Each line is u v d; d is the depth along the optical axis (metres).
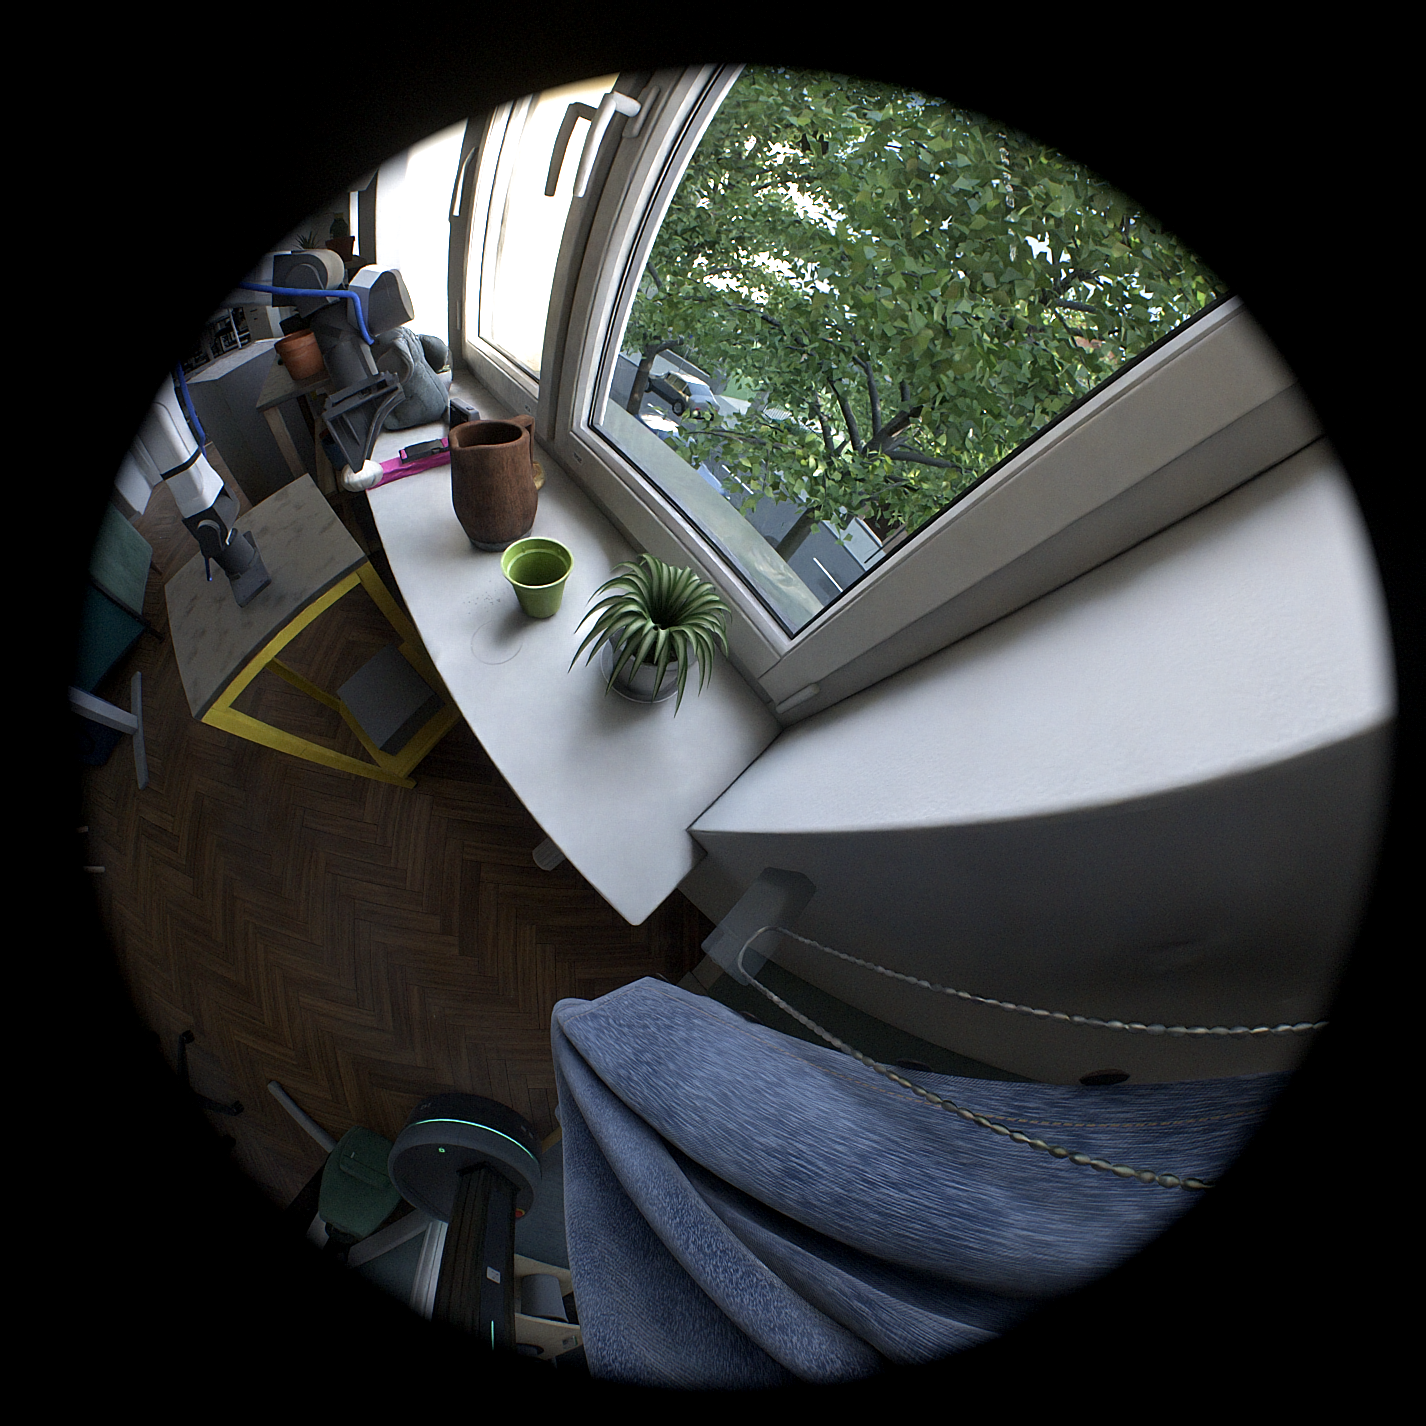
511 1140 0.387
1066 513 0.123
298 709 0.570
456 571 0.331
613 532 0.479
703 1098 0.089
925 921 0.155
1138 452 0.064
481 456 0.226
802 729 0.440
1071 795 0.069
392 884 0.644
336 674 0.682
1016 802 0.087
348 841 0.596
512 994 0.718
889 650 0.315
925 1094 0.057
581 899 0.945
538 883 0.896
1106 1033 0.078
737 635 0.431
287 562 0.185
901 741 0.196
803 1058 0.107
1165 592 0.069
